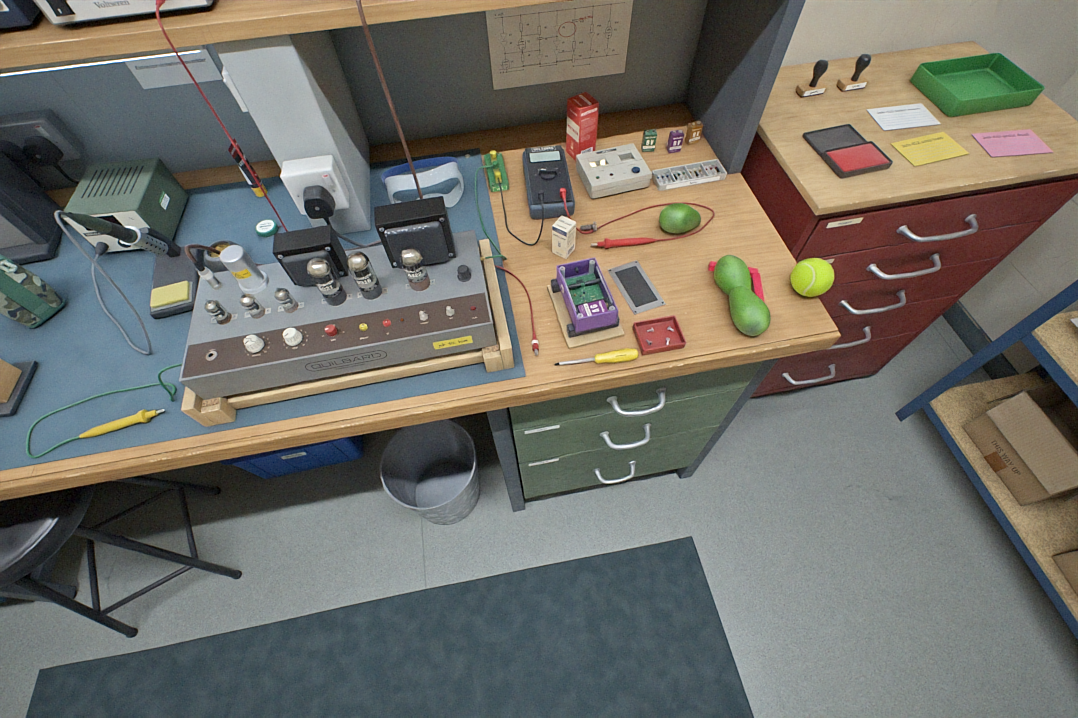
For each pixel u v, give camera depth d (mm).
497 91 1102
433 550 1530
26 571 987
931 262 1193
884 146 1027
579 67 1089
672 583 1459
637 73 1128
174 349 861
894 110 1088
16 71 680
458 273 776
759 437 1697
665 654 1365
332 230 757
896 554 1490
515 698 1321
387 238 735
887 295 1287
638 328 857
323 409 792
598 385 826
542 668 1355
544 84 1109
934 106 1095
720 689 1320
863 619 1402
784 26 819
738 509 1571
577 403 964
